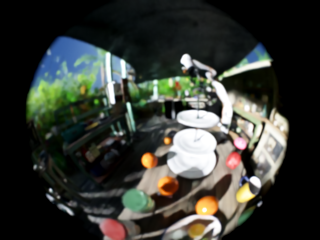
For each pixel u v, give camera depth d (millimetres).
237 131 1229
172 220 96
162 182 202
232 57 744
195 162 318
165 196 190
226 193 116
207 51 1009
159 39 888
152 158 318
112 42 754
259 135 465
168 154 389
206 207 83
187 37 745
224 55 855
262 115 368
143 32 673
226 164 228
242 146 197
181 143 310
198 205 107
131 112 2235
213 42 636
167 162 365
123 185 823
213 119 237
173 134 539
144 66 2071
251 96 653
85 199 335
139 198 123
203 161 304
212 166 252
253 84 527
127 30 555
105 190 672
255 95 515
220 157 300
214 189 163
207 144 269
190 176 243
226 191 124
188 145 296
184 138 344
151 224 86
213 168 258
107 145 1098
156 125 2779
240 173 152
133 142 1925
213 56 1095
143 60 1722
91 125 896
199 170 261
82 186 563
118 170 1095
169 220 98
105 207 403
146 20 392
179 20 360
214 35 440
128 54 1314
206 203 95
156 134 2191
